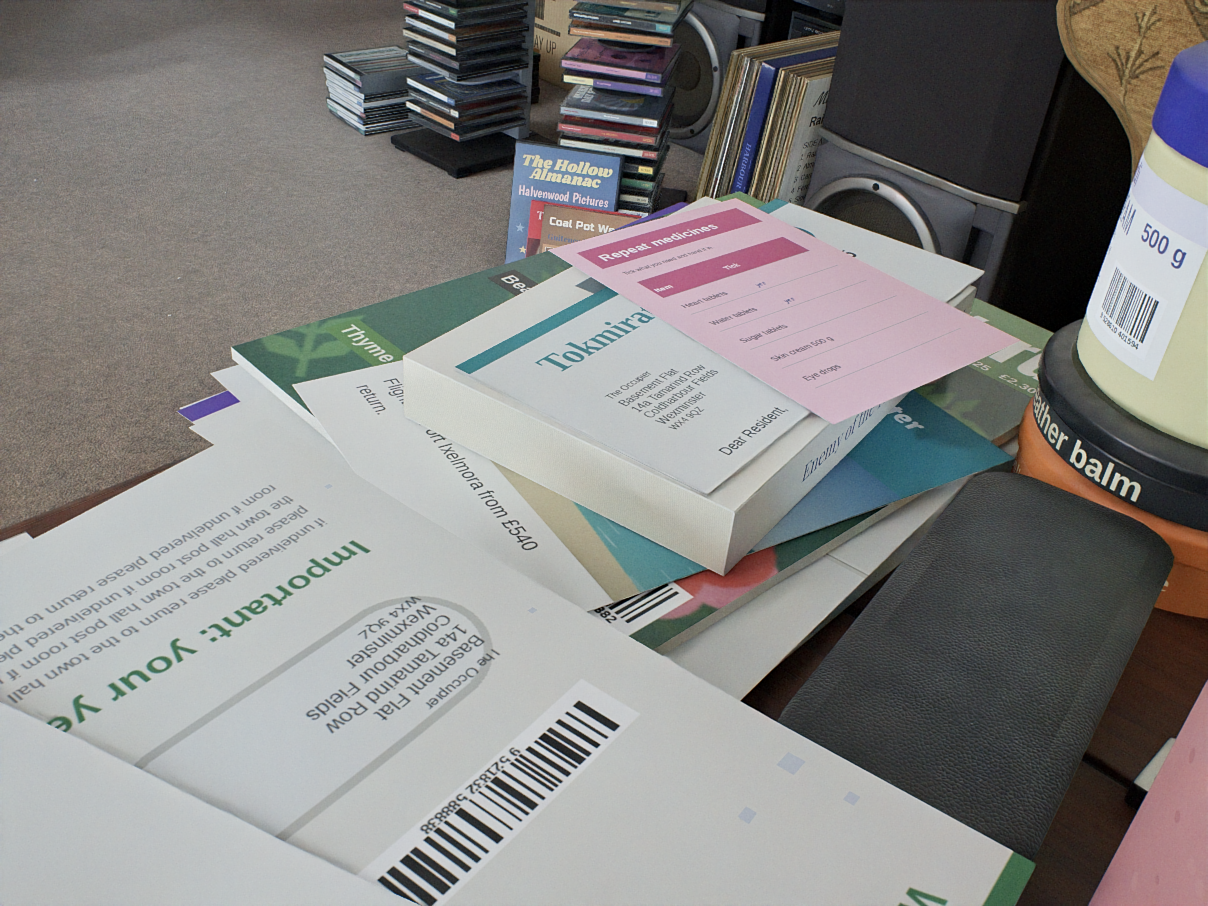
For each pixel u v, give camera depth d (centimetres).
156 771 23.2
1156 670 35.6
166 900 20.6
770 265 46.2
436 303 47.5
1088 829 30.4
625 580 34.1
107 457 114.4
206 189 169.1
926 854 23.0
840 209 135.2
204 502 30.3
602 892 21.8
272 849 21.7
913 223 127.9
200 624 26.7
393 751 24.2
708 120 189.5
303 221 162.9
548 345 39.7
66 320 135.3
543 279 50.1
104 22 230.9
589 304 42.4
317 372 42.4
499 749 24.5
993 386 45.7
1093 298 38.0
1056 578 32.4
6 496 108.3
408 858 22.0
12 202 160.0
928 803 25.6
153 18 235.9
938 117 122.7
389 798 23.2
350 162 182.1
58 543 28.7
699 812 23.4
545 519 36.1
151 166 174.2
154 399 123.4
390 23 247.5
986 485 35.9
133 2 244.0
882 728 27.3
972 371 46.5
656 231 48.0
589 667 26.6
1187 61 33.5
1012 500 35.4
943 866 22.7
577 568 34.4
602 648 27.2
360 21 246.8
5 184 164.6
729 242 47.7
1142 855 20.1
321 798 23.1
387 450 38.5
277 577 28.3
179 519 29.7
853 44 128.2
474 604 27.9
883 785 24.4
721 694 26.4
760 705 33.1
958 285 46.5
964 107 120.1
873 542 37.8
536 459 37.1
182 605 27.2
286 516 30.2
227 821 22.1
